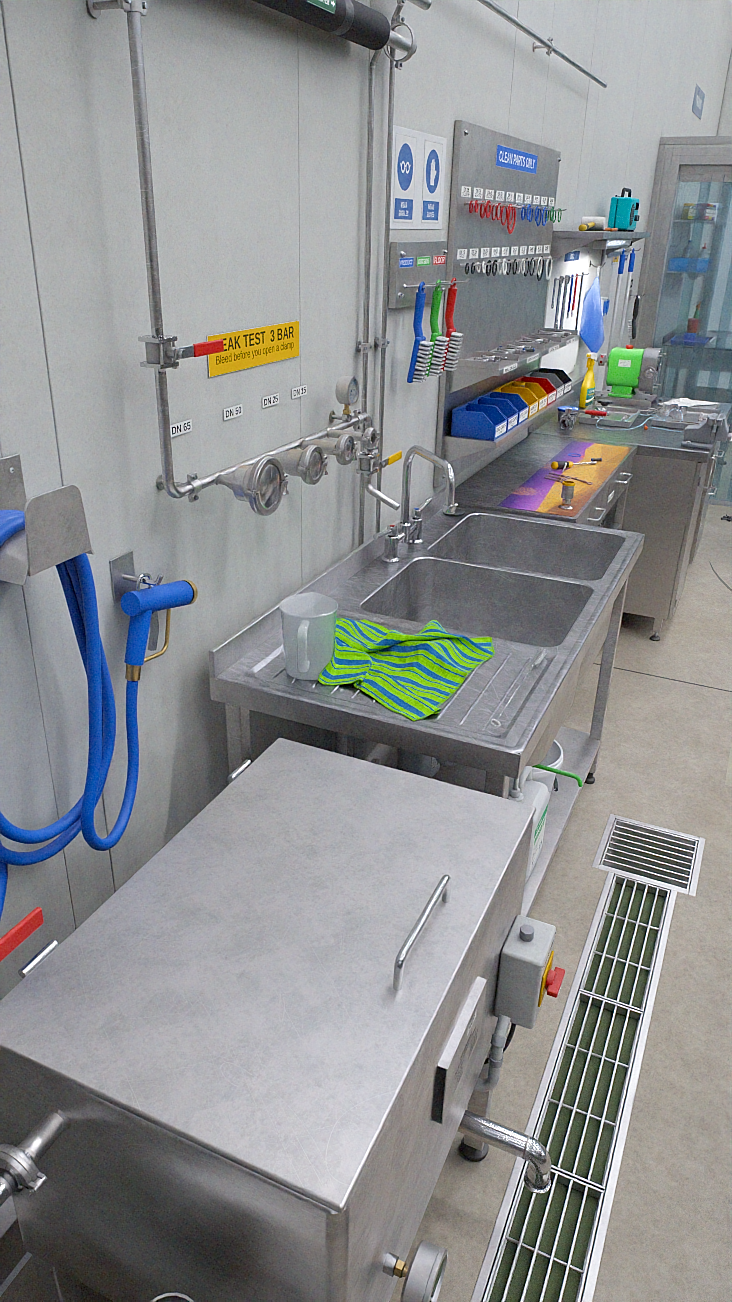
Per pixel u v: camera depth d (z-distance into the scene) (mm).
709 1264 1661
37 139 1215
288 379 1966
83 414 1404
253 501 1577
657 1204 1761
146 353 1424
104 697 1459
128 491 1543
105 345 1418
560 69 3343
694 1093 1989
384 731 1670
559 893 2575
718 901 2560
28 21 1164
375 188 2161
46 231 1262
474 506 2953
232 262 1686
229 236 1660
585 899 2554
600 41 3784
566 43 3346
